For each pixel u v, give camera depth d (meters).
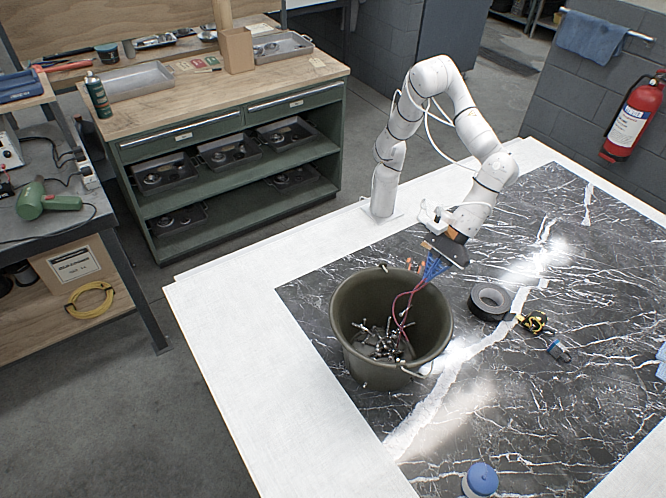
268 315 1.365
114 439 1.765
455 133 3.495
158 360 2.024
